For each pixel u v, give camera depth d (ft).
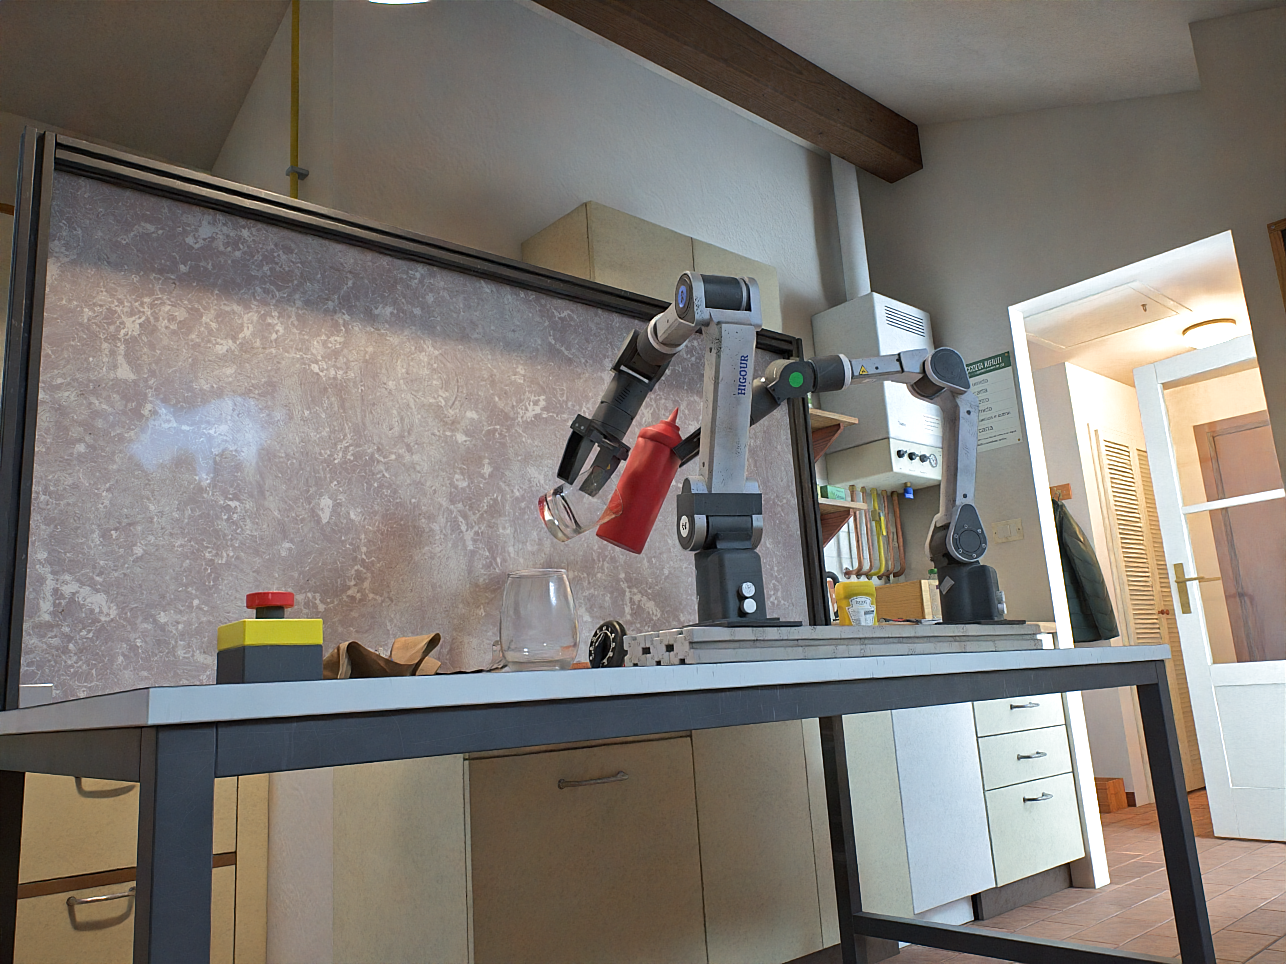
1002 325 12.436
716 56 10.834
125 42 9.555
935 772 9.469
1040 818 10.583
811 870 8.027
